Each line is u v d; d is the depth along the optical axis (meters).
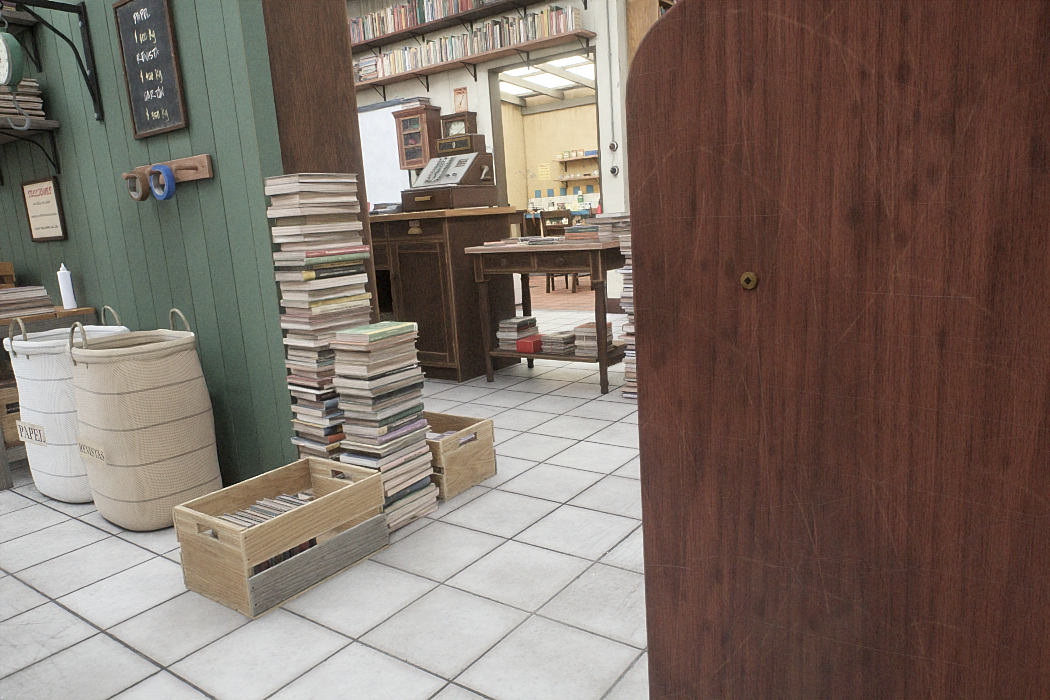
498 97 6.707
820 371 0.324
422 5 6.707
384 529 2.023
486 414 3.351
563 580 1.791
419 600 1.743
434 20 6.550
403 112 6.997
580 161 10.498
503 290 4.302
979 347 0.286
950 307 0.289
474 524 2.154
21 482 2.832
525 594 1.737
